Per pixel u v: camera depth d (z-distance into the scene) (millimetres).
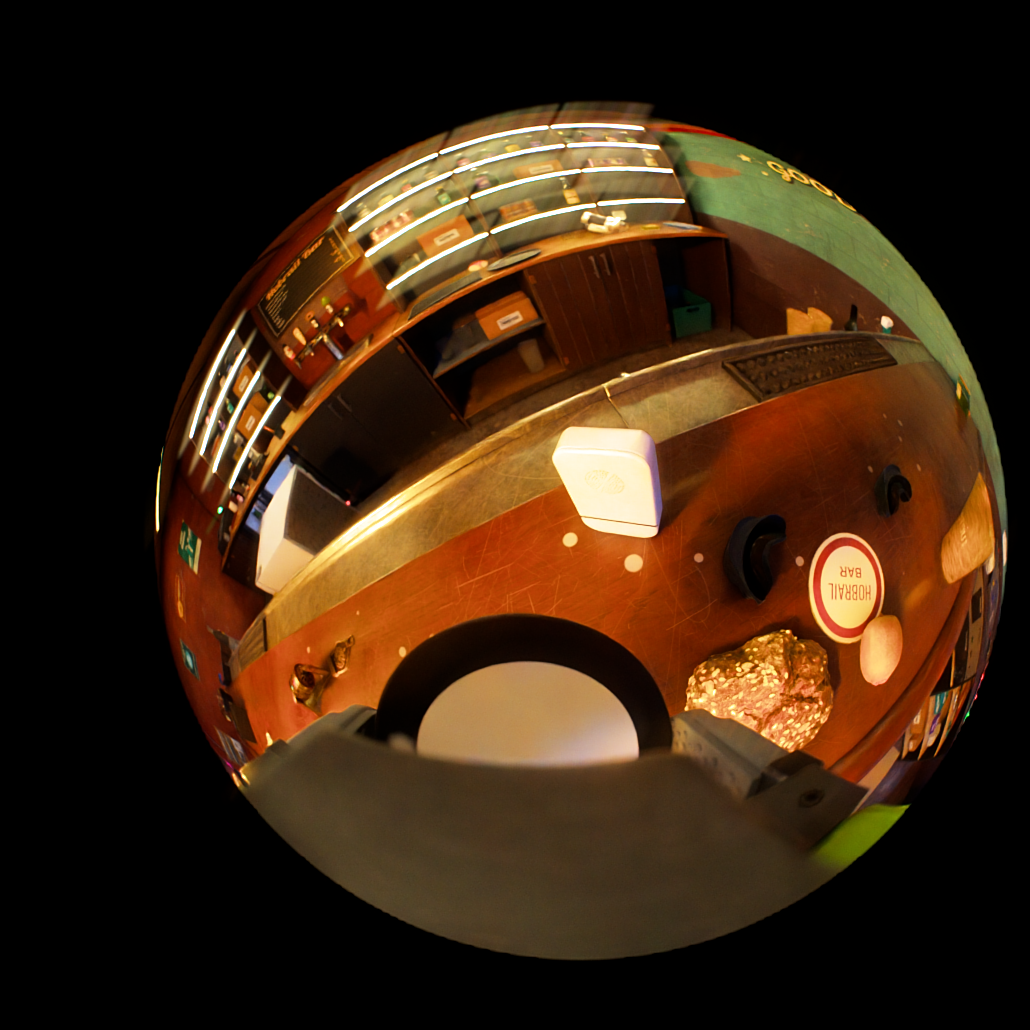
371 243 777
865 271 303
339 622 304
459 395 1969
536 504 290
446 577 285
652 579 239
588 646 78
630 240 1060
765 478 245
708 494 253
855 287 502
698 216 1105
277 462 1298
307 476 1146
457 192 701
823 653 168
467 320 1746
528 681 70
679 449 277
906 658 134
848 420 241
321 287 823
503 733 64
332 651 291
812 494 227
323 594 366
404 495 365
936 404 183
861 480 215
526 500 326
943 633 104
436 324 1667
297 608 379
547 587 257
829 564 200
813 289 846
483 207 930
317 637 307
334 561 382
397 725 56
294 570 986
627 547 254
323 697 269
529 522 285
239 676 385
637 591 238
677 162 502
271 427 1448
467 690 65
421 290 1370
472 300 1618
